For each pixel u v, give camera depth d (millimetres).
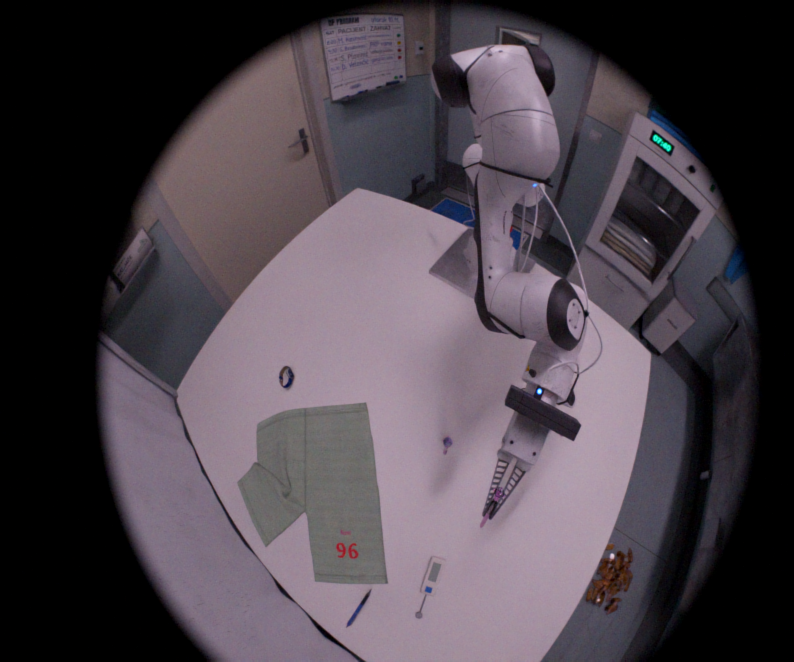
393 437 648
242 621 271
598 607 943
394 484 603
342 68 784
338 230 974
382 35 732
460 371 716
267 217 1203
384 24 662
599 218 1121
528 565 514
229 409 670
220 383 706
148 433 385
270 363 732
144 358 702
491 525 561
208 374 721
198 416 656
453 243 896
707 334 1230
